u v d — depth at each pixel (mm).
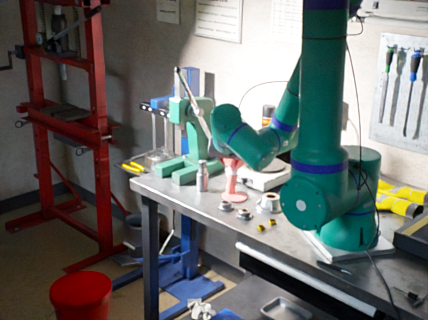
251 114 2795
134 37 3290
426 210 1941
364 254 1748
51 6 3799
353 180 1632
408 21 1987
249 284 2873
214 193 2163
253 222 1949
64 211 3981
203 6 2834
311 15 1434
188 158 2377
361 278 1644
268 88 2679
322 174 1532
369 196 1715
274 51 2601
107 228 3377
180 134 3215
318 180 1538
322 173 1531
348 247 1744
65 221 3695
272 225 1931
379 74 2244
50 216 3863
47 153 3714
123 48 3388
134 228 3252
